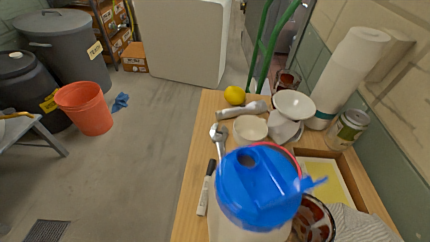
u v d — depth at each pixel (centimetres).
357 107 57.8
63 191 128.3
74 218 117.8
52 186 130.2
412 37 43.8
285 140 51.1
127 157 148.8
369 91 53.9
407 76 43.8
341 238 35.1
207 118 59.9
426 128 39.0
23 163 140.4
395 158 44.5
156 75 219.5
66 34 145.4
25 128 111.0
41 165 140.0
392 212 44.2
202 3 153.5
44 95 139.4
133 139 160.8
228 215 18.9
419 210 39.0
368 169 51.6
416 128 40.8
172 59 198.7
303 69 99.3
